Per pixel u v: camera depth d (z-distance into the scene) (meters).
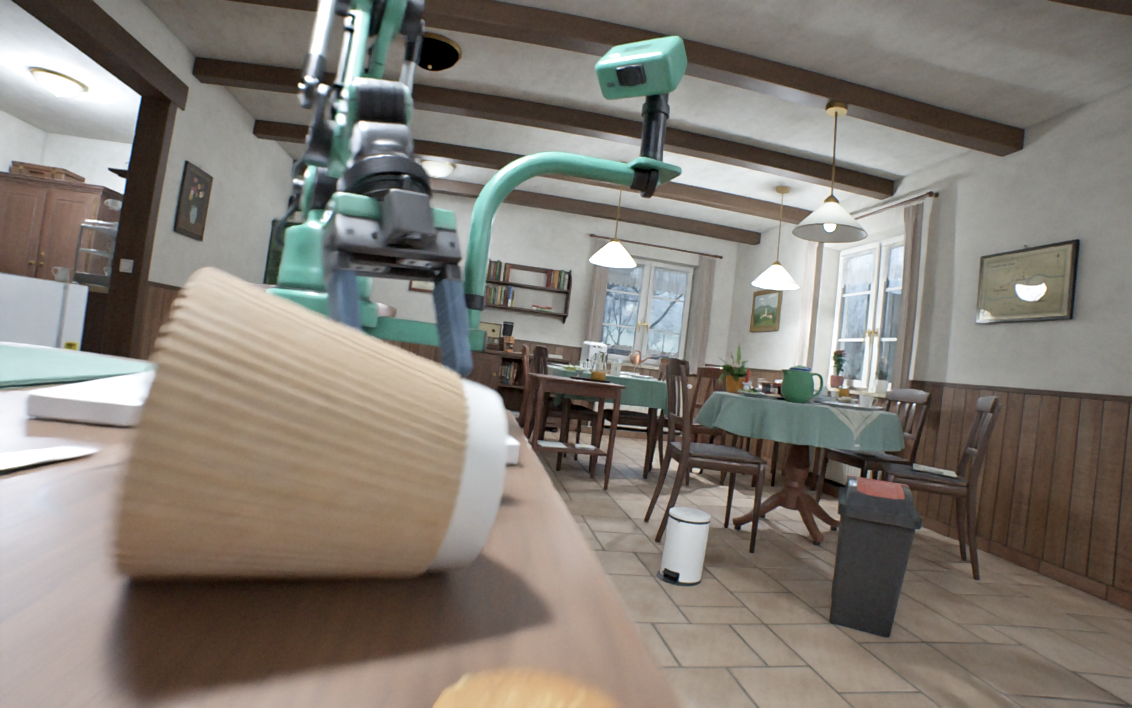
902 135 3.372
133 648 0.128
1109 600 2.344
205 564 0.150
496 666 0.149
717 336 6.884
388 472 0.166
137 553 0.138
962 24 2.262
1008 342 2.990
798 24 2.472
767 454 5.585
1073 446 2.560
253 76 3.555
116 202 3.453
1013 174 3.068
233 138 4.278
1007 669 1.612
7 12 3.201
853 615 1.815
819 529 3.166
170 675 0.121
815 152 3.892
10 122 5.108
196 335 0.144
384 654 0.146
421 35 0.596
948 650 1.699
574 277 6.674
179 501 0.136
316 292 0.504
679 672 1.462
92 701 0.109
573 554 0.251
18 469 0.242
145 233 3.282
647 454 4.226
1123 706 1.507
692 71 2.846
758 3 2.374
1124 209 2.483
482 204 0.620
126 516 0.132
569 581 0.218
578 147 4.547
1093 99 2.663
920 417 3.267
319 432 0.156
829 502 3.975
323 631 0.153
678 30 2.696
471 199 6.538
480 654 0.154
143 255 3.281
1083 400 2.543
